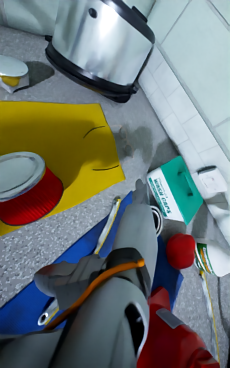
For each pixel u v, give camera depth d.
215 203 0.539
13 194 0.159
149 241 0.150
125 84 0.423
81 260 0.141
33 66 0.386
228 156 0.474
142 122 0.567
